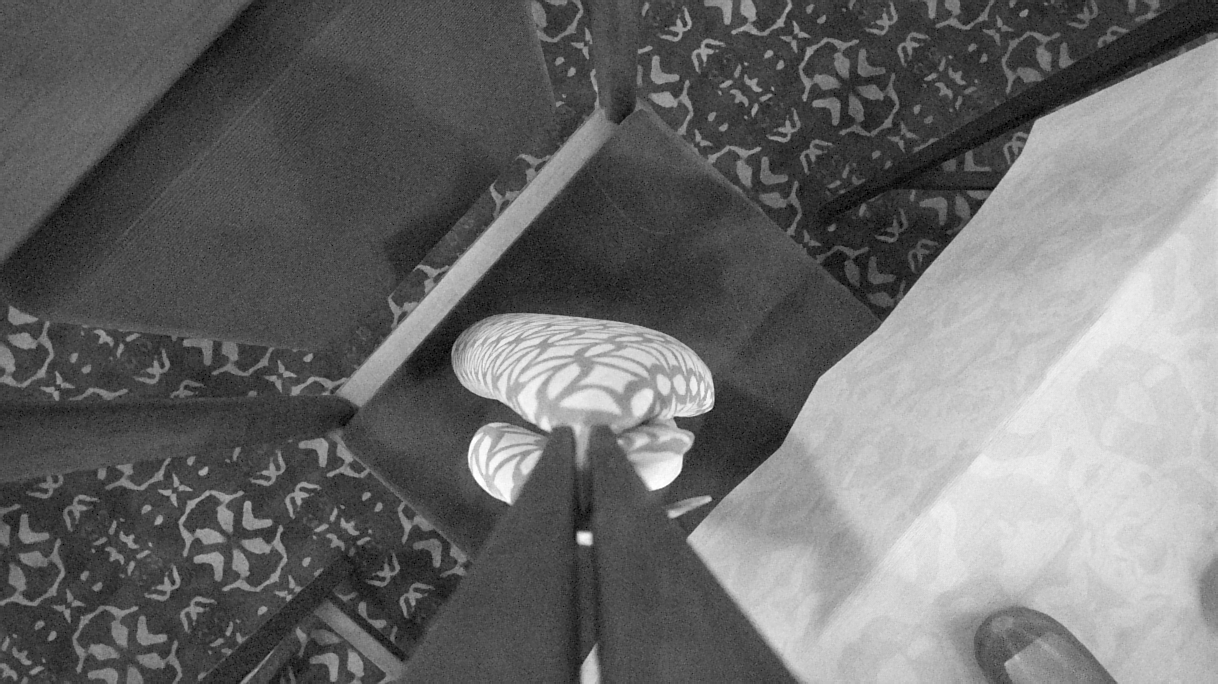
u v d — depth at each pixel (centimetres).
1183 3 40.7
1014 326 33.2
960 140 64.5
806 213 104.0
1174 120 35.1
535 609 6.9
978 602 28.1
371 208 34.0
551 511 8.5
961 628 28.1
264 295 31.8
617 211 55.2
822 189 104.1
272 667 100.5
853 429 39.1
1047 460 28.2
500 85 35.6
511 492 16.5
